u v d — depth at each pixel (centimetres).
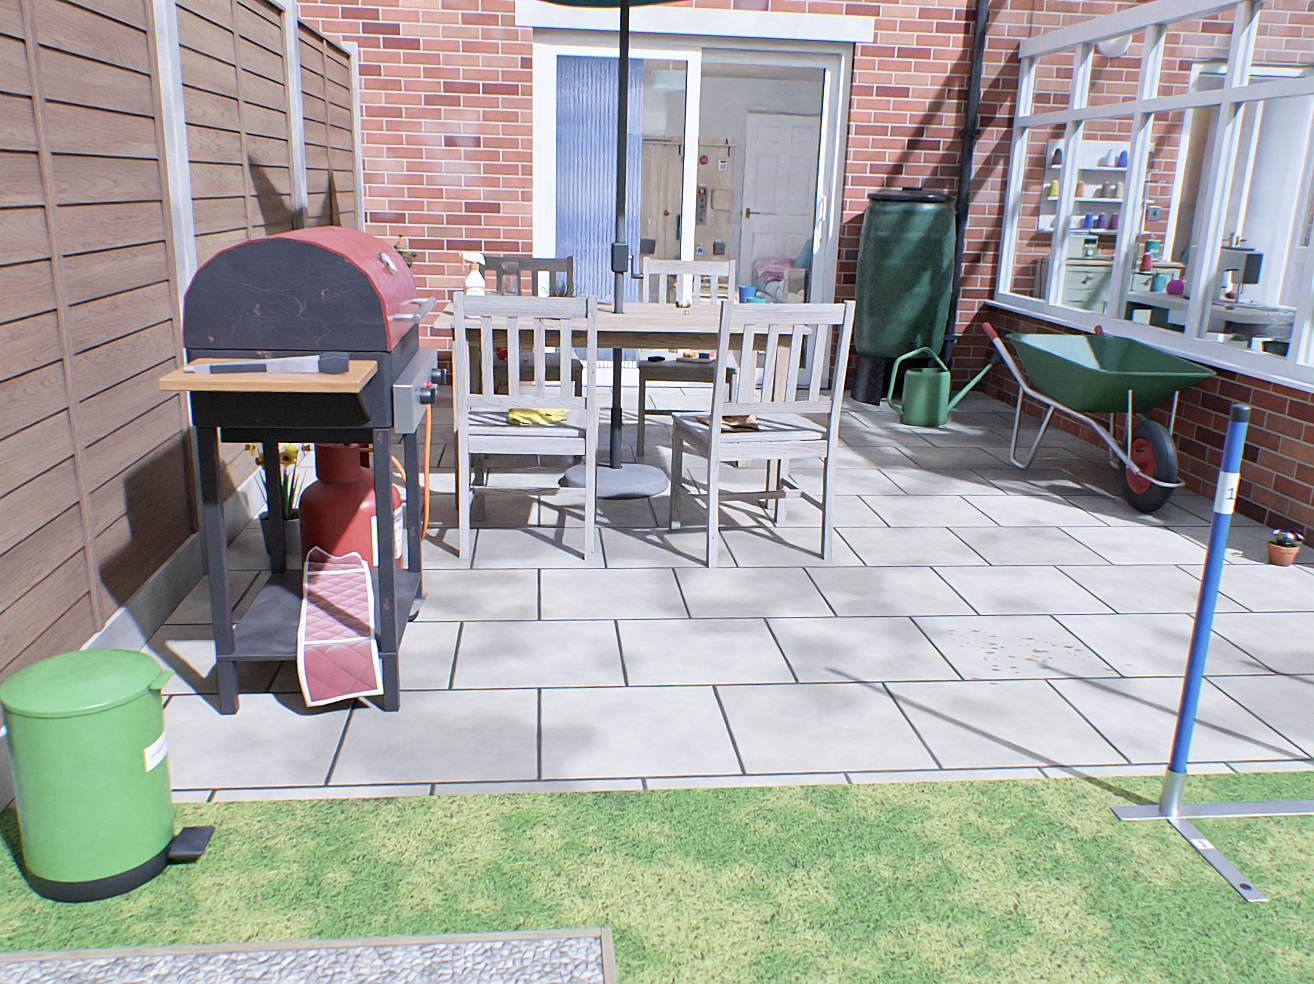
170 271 318.4
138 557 295.5
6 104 222.0
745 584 356.2
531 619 322.2
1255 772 248.3
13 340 224.9
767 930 190.2
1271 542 395.1
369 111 635.8
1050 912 197.4
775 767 244.0
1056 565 384.2
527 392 669.5
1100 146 684.3
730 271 541.3
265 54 432.4
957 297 694.5
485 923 189.7
